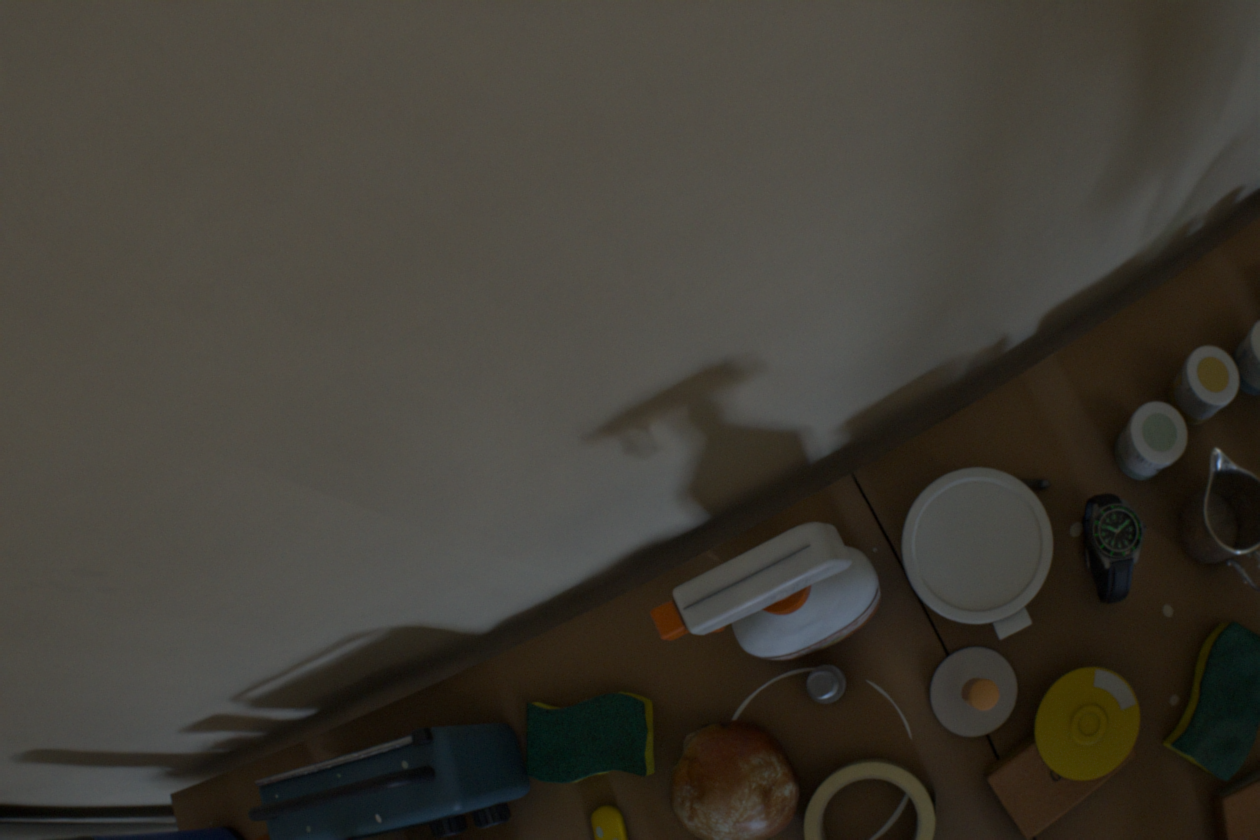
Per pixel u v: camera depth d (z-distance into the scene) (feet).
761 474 1.919
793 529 1.101
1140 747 1.425
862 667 1.773
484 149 0.720
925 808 1.529
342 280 0.794
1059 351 1.822
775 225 1.019
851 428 1.898
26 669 1.266
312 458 1.065
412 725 2.180
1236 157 1.431
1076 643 1.581
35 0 0.383
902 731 1.681
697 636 1.960
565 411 1.243
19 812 2.406
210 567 1.218
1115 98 1.029
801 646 1.516
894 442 2.178
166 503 1.001
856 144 0.926
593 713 1.906
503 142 0.722
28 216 0.532
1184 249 1.847
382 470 1.174
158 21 0.458
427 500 1.323
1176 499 1.577
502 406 1.153
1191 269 1.720
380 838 2.089
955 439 1.867
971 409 1.874
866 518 1.894
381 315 0.869
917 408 1.989
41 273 0.589
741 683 1.875
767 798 1.596
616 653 2.026
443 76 0.626
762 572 1.090
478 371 1.049
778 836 1.701
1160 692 1.448
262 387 0.885
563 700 2.035
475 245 0.834
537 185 0.792
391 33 0.566
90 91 0.474
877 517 1.886
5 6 0.371
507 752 1.919
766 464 1.867
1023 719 1.574
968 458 1.838
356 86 0.597
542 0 0.595
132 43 0.461
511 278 0.908
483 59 0.627
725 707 1.868
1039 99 0.968
